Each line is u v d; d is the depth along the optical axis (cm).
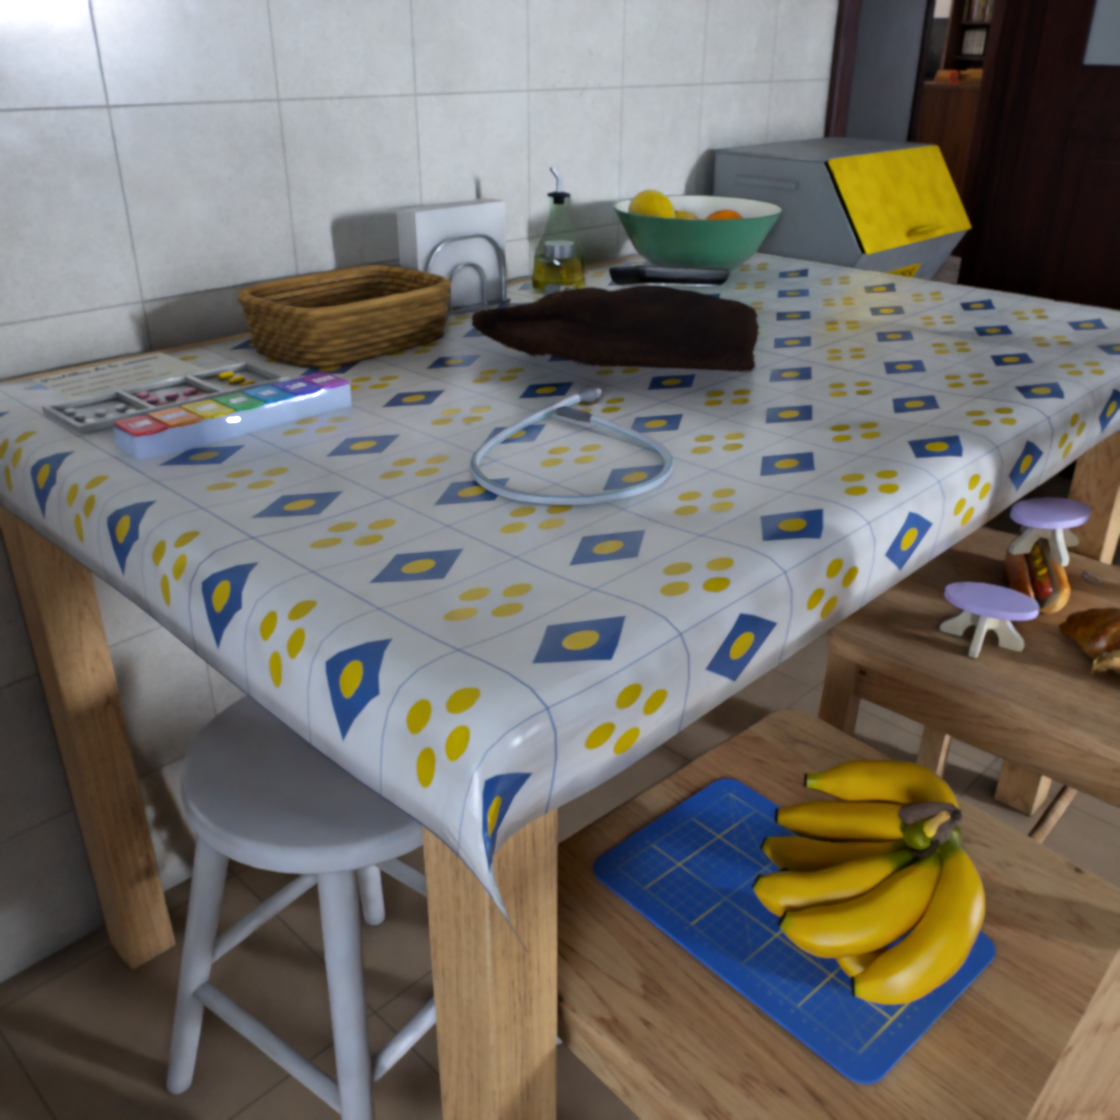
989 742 110.3
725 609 63.8
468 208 128.4
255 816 90.9
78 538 80.9
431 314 116.3
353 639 59.0
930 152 182.7
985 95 534.3
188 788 94.1
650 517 75.6
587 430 92.4
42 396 99.2
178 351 114.7
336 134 125.2
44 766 124.0
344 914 91.0
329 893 90.4
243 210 119.7
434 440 89.9
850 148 177.2
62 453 85.0
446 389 103.0
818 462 85.4
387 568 67.8
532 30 141.5
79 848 131.1
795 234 169.0
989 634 118.5
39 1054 120.2
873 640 117.1
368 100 126.8
